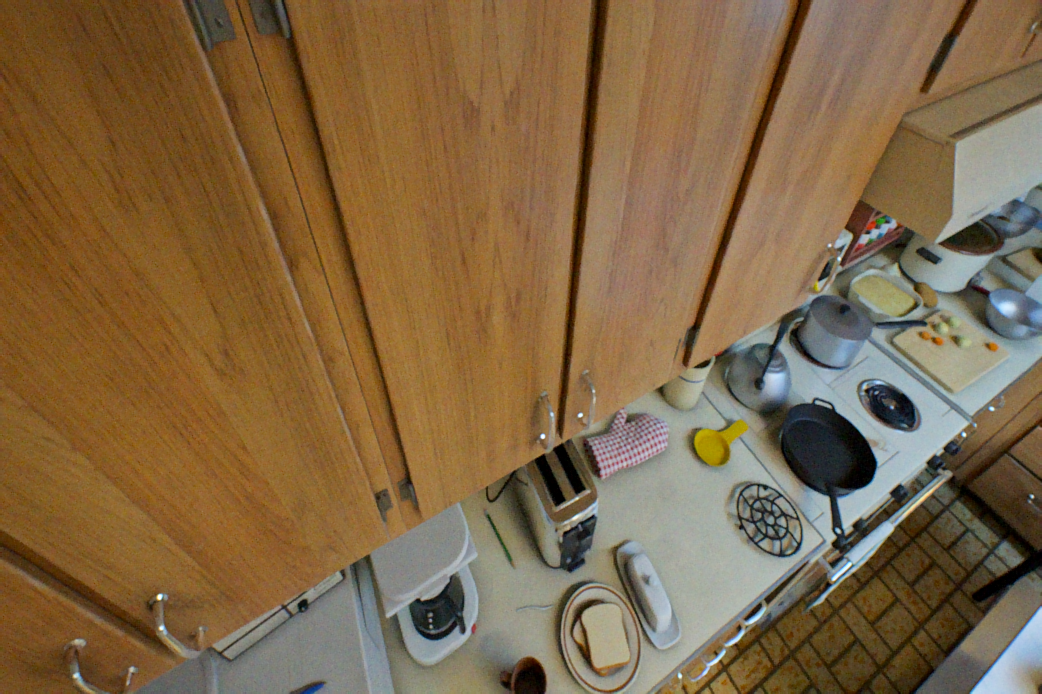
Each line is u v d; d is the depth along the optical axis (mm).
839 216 887
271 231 368
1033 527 2017
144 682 599
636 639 1056
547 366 667
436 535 884
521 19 374
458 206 443
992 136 801
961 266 1727
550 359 661
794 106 622
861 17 590
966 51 777
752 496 1291
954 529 2192
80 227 305
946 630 1929
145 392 388
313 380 469
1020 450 1987
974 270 1740
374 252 424
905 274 1895
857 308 1593
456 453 672
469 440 671
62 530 420
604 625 1056
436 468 667
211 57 302
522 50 389
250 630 772
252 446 476
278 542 581
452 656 1054
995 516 2213
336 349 482
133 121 289
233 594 592
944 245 1722
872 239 1744
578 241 571
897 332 1688
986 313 1688
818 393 1528
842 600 1996
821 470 1334
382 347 492
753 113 612
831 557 1885
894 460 1374
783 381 1416
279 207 375
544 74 411
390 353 502
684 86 503
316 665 779
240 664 781
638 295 685
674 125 528
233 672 775
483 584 1150
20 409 348
